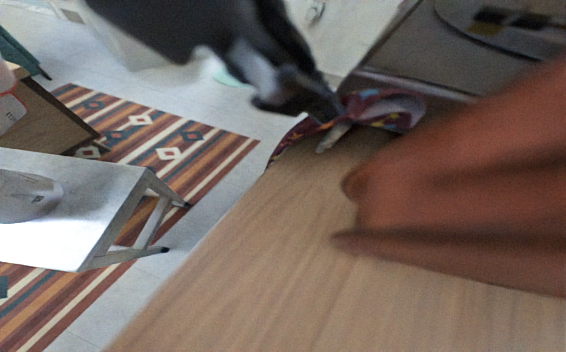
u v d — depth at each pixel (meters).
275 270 0.124
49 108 0.531
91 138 0.692
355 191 0.107
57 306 0.549
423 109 0.130
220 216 0.708
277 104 0.091
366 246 0.055
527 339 0.111
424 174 0.057
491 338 0.111
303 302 0.116
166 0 0.061
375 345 0.107
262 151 0.870
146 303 0.112
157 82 1.084
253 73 0.081
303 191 0.154
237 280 0.120
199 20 0.066
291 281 0.121
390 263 0.129
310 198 0.151
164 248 0.589
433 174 0.054
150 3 0.062
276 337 0.107
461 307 0.118
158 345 0.103
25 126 0.516
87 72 1.102
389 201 0.066
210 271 0.122
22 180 0.263
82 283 0.580
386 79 0.133
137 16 0.067
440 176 0.052
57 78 1.063
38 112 0.518
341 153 0.175
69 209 0.299
